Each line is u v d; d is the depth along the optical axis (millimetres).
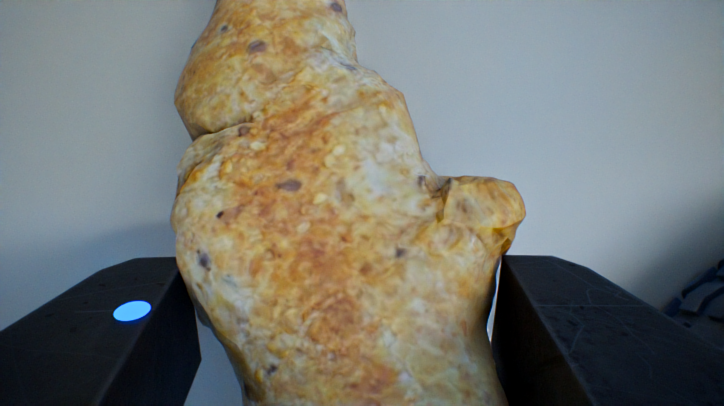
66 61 134
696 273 139
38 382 68
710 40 140
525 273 95
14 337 77
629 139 139
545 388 80
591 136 138
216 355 134
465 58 138
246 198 90
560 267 97
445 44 138
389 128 97
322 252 90
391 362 84
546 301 86
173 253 134
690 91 140
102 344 75
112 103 134
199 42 106
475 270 92
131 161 134
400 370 84
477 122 137
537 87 138
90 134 134
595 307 85
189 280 91
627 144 139
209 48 101
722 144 140
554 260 100
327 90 96
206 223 90
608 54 139
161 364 87
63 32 134
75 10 134
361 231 91
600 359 73
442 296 89
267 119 94
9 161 133
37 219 133
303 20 99
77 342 76
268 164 92
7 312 133
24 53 134
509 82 138
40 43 134
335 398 83
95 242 134
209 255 89
